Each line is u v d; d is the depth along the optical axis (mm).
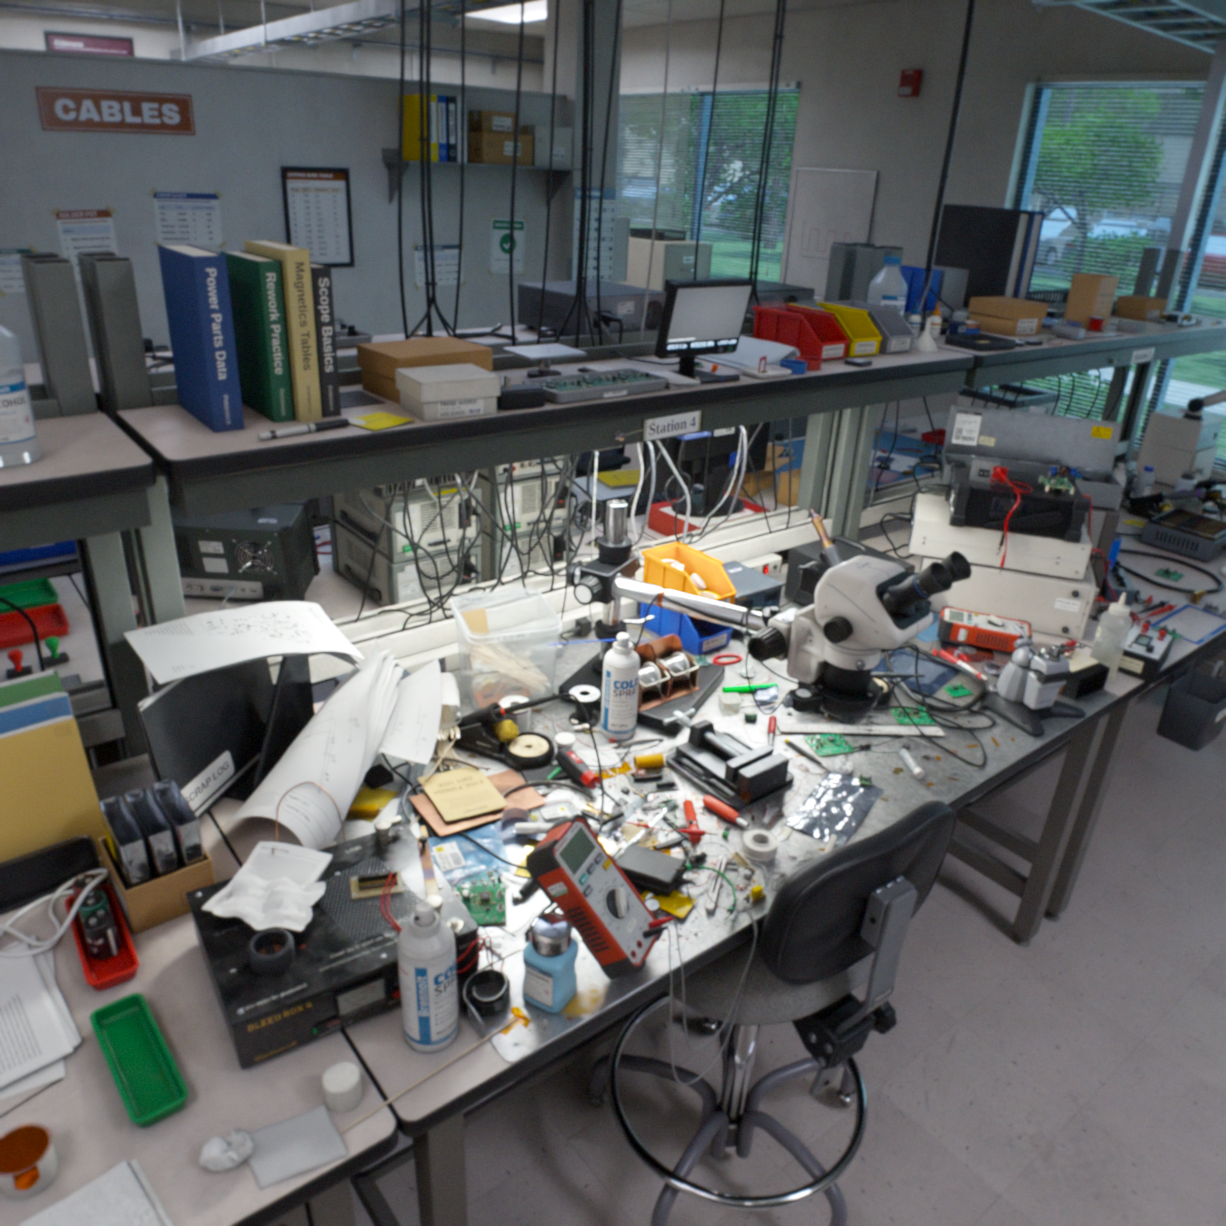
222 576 2121
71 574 4193
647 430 1666
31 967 1156
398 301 4795
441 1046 1098
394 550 2043
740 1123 1772
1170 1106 1975
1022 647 1841
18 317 3786
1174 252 3373
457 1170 1184
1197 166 3328
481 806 1493
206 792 1459
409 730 1552
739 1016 1386
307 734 1464
